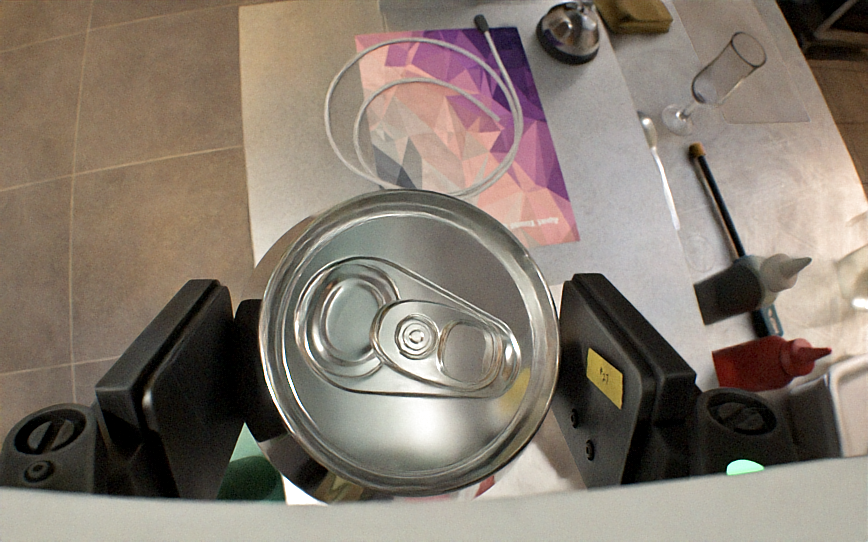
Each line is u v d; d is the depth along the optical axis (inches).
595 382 3.27
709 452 2.13
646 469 2.71
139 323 54.13
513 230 22.01
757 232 28.18
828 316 27.49
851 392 22.06
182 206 58.28
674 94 29.94
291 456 3.37
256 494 41.44
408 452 3.37
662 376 2.57
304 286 3.49
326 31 23.48
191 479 2.87
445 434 3.47
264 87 22.25
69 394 50.90
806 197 29.56
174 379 2.74
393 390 3.47
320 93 22.53
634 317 3.18
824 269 28.33
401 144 22.36
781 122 30.88
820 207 29.56
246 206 59.36
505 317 3.82
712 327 26.11
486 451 3.59
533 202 22.49
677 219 27.45
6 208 54.94
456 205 3.83
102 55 62.09
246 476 39.97
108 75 61.42
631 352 2.87
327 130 21.88
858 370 22.37
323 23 23.59
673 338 21.77
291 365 3.32
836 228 29.35
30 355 51.19
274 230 20.60
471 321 3.69
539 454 19.70
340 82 22.81
